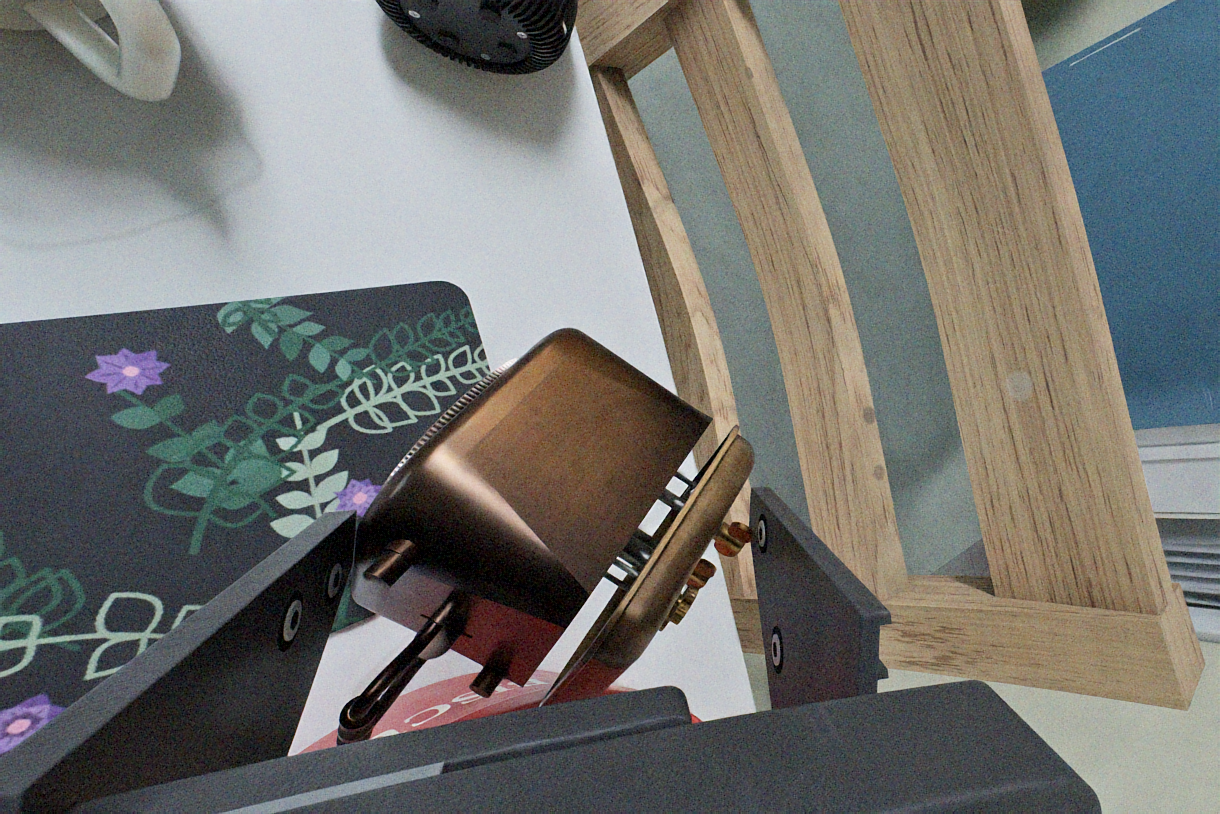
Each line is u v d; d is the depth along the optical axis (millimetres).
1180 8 1421
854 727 77
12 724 238
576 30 406
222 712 97
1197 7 1401
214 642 93
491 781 68
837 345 380
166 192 281
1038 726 620
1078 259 302
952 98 319
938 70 320
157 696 83
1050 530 318
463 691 283
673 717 84
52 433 250
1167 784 525
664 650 372
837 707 80
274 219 298
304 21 320
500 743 79
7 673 238
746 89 378
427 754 77
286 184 303
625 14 409
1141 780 534
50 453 249
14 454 245
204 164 289
